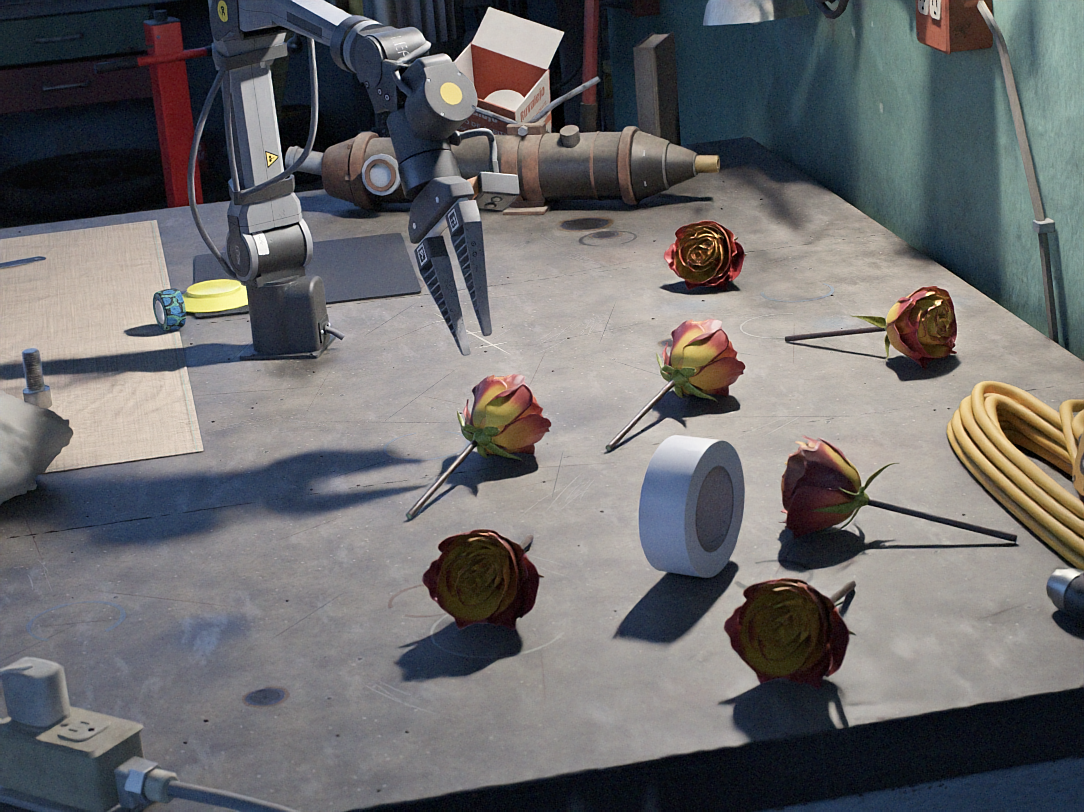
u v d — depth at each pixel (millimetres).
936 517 2012
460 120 2277
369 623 1945
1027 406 2205
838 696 1747
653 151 3178
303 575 2056
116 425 2492
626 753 1687
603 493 2189
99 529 2205
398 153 2330
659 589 1965
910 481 2156
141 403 2558
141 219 3394
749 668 1806
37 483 2341
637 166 3175
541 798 1664
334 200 3411
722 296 2780
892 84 3010
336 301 2883
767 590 1772
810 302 2728
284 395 2550
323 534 2146
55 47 6458
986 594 1902
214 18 2557
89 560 2131
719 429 2333
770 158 3446
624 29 4489
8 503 2292
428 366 2609
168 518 2217
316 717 1784
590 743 1706
